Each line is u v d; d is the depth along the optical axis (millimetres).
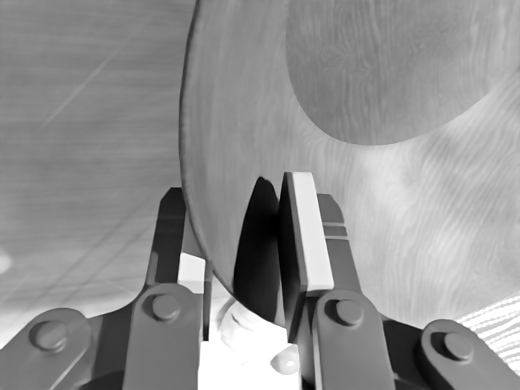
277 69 126
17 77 107
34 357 73
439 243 164
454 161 169
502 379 76
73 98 115
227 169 105
